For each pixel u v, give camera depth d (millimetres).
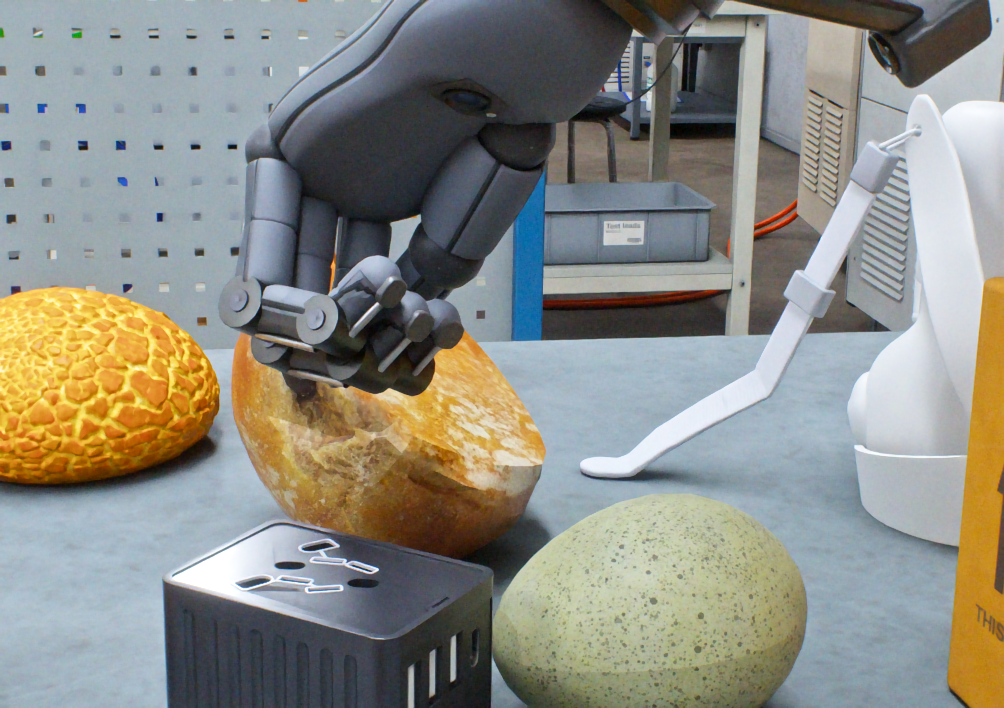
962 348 520
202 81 1781
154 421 584
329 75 383
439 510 486
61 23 1743
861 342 782
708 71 7530
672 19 367
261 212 392
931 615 493
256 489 583
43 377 571
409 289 423
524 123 391
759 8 3405
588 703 391
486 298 1894
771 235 4925
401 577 376
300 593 367
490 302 1896
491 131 395
